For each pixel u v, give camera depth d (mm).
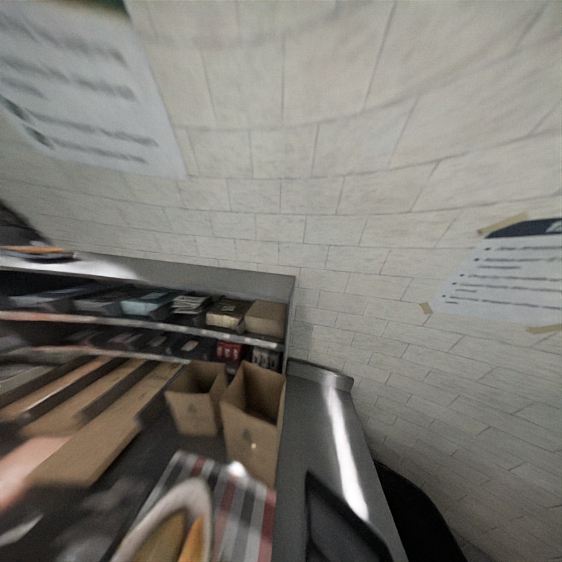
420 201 368
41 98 468
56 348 668
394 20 300
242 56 344
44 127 497
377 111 328
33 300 626
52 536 479
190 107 394
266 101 355
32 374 772
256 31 331
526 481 681
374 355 611
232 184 438
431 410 661
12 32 431
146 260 622
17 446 619
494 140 326
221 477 492
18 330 654
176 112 405
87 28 392
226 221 493
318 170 378
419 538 831
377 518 471
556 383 504
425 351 548
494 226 369
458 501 841
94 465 520
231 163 416
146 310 568
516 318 445
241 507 460
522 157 332
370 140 342
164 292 634
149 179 493
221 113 382
